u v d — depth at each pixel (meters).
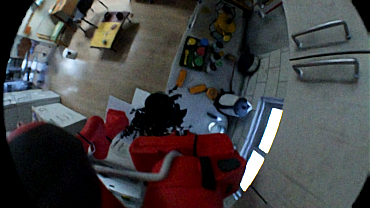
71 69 1.108
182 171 0.092
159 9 1.315
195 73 0.741
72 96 1.189
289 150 0.132
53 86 0.987
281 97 0.446
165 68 1.494
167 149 0.173
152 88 1.499
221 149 0.165
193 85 0.750
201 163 0.106
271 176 0.145
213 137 0.207
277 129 0.175
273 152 0.166
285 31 0.407
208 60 0.745
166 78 1.517
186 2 1.370
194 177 0.086
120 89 1.403
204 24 0.735
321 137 0.077
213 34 0.760
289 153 0.130
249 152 0.634
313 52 0.100
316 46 0.090
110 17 0.970
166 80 1.521
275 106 0.564
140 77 1.443
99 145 0.381
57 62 0.941
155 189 0.073
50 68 0.875
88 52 1.167
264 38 0.616
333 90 0.065
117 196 0.738
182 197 0.064
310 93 0.113
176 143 0.189
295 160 0.112
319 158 0.068
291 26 0.144
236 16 0.770
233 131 0.805
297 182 0.087
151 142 0.189
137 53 1.380
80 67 1.167
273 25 0.508
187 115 0.771
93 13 1.007
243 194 0.188
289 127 0.148
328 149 0.058
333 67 0.061
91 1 0.584
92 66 1.234
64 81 1.087
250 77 0.752
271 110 0.591
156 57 1.446
